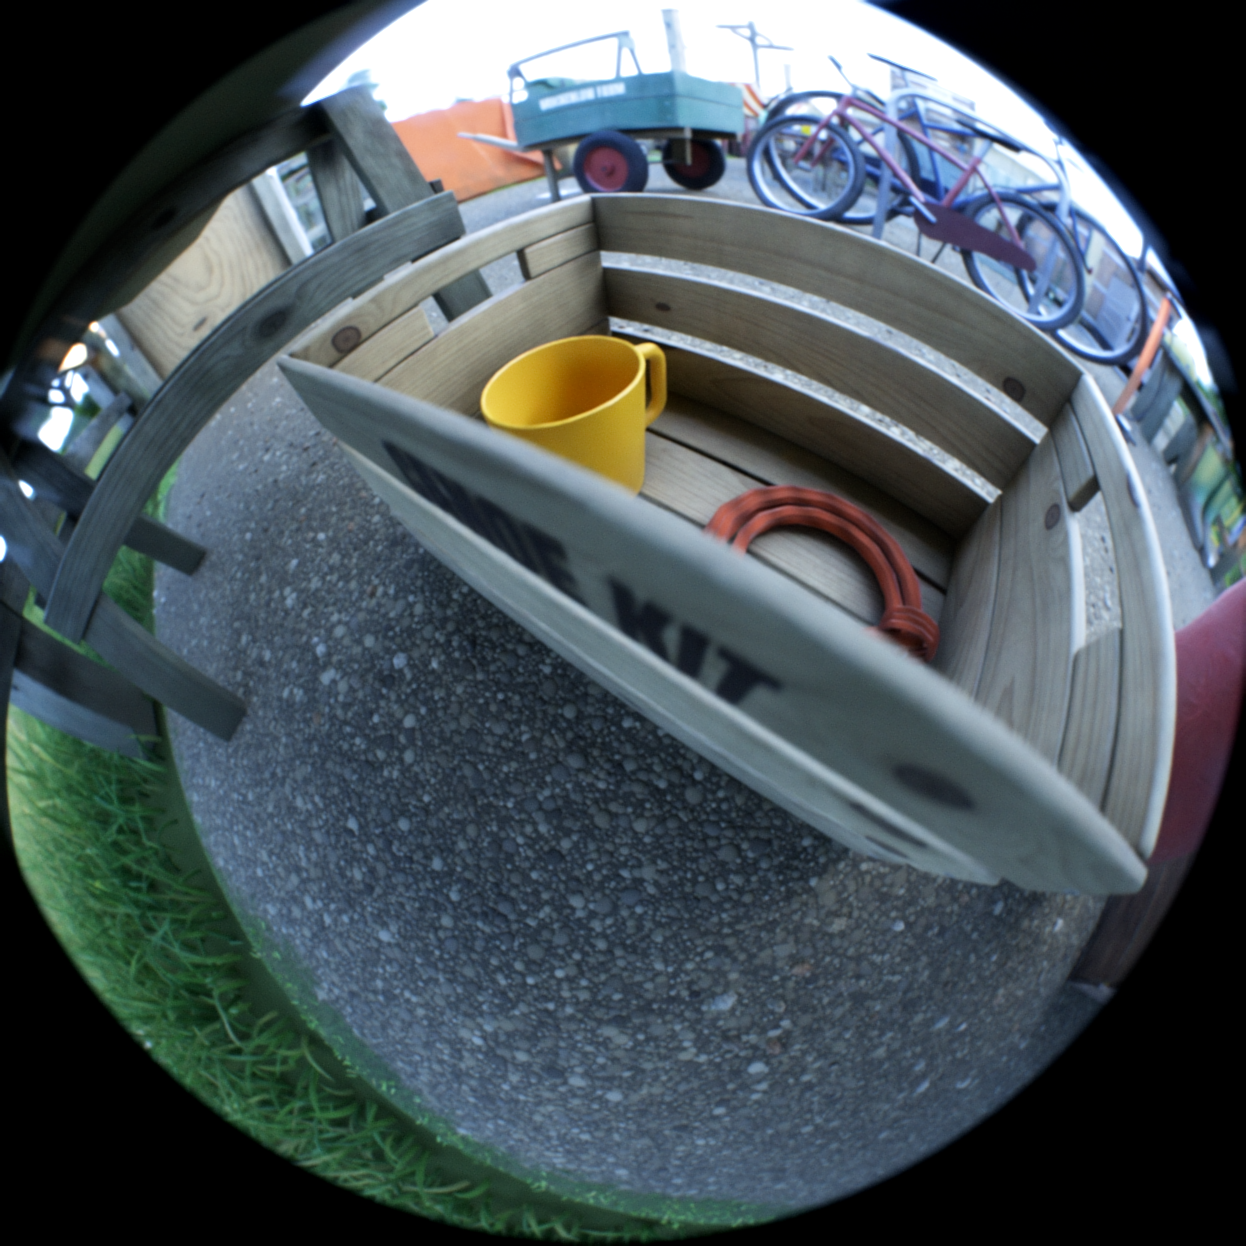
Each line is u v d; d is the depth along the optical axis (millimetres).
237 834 258
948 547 296
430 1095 126
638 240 270
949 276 135
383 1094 115
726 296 276
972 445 219
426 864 247
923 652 239
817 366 278
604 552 81
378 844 256
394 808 269
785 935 195
